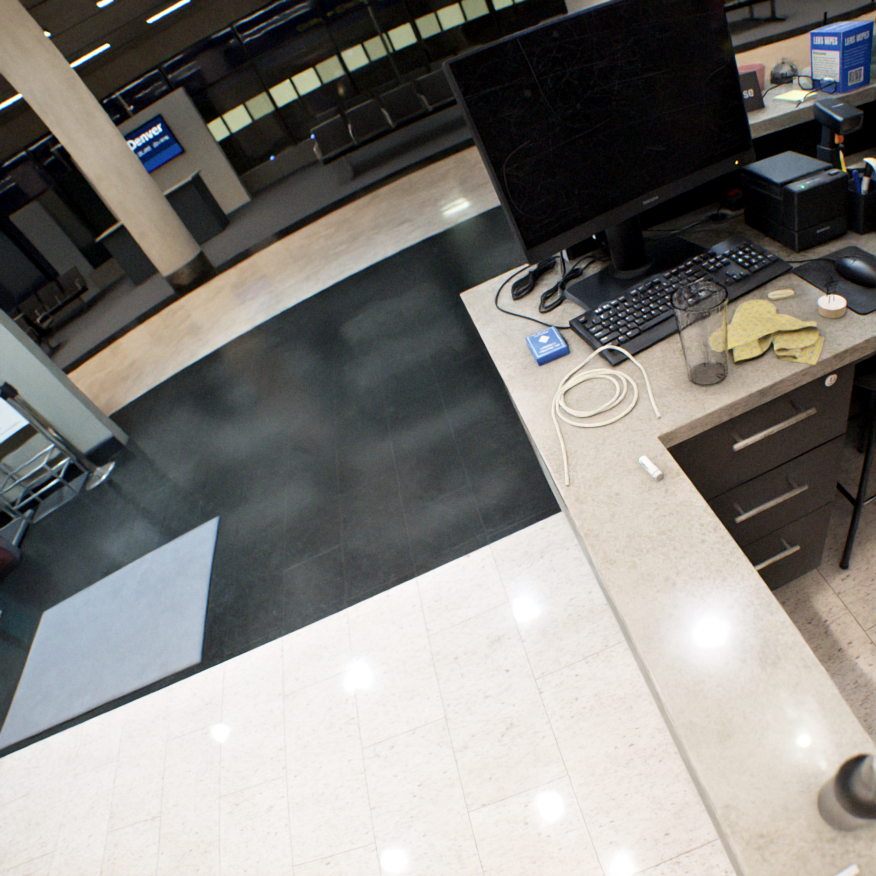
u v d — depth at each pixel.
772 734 0.516
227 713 1.865
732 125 0.918
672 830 1.209
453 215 4.524
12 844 1.747
